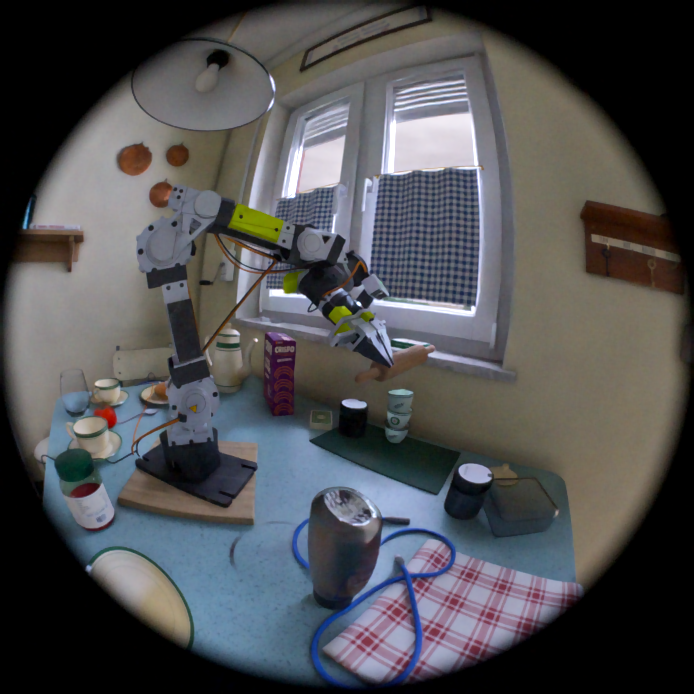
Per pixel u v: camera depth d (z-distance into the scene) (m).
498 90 0.438
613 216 0.317
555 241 0.455
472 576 0.223
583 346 0.436
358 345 0.431
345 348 0.821
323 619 0.174
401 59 0.648
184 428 0.373
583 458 0.424
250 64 0.339
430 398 0.672
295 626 0.160
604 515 0.356
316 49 0.803
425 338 0.806
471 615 0.162
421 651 0.126
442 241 0.710
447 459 0.543
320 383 0.889
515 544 0.269
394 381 0.731
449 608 0.179
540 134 0.411
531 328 0.513
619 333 0.375
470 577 0.222
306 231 0.417
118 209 0.884
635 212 0.263
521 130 0.440
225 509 0.315
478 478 0.349
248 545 0.272
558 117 0.362
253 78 0.388
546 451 0.488
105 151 0.694
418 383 0.690
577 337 0.445
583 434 0.431
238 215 0.343
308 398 0.881
